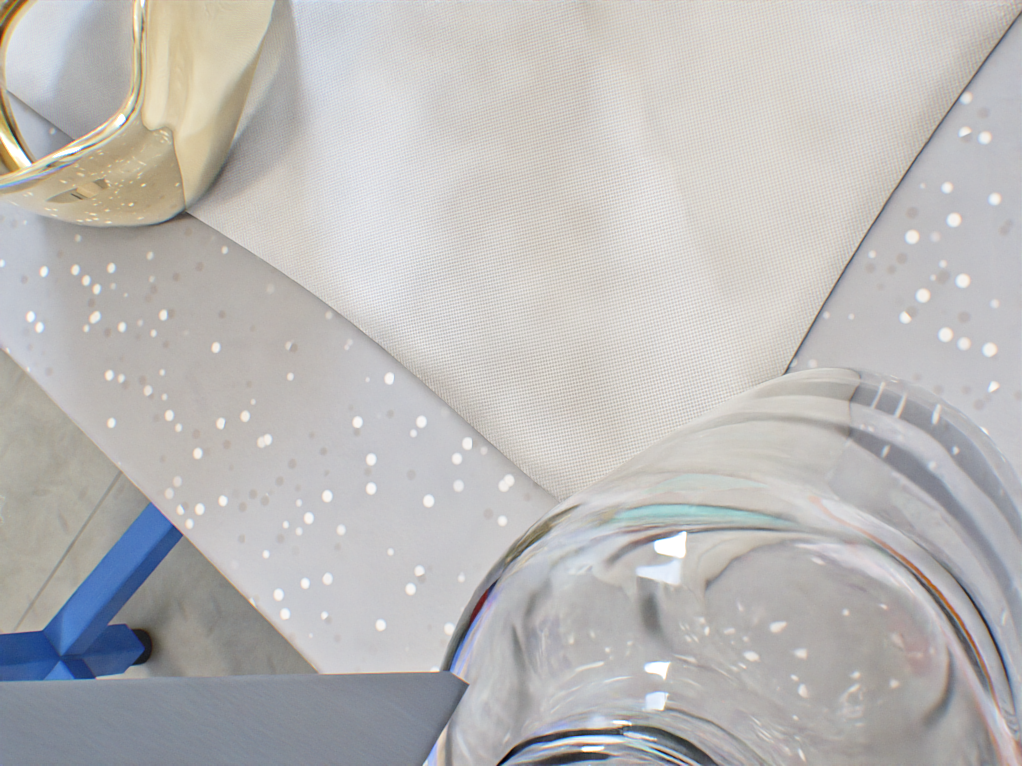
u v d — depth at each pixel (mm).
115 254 289
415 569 257
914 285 228
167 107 251
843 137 233
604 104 250
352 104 270
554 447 248
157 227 286
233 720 61
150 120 249
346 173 269
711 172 241
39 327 295
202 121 258
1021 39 225
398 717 75
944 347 226
